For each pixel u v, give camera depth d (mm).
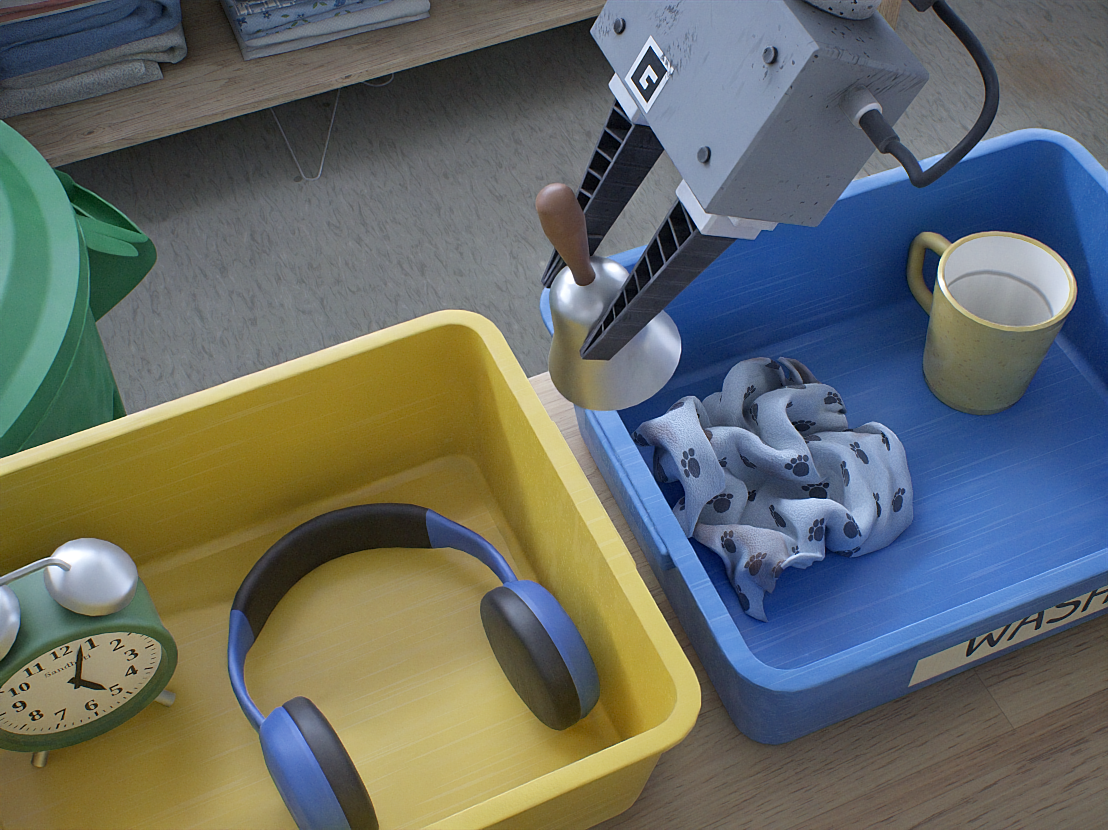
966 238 856
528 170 2278
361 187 2258
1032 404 893
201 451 785
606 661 745
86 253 1221
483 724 766
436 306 2106
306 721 690
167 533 815
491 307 2104
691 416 818
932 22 2495
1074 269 900
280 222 2212
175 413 761
